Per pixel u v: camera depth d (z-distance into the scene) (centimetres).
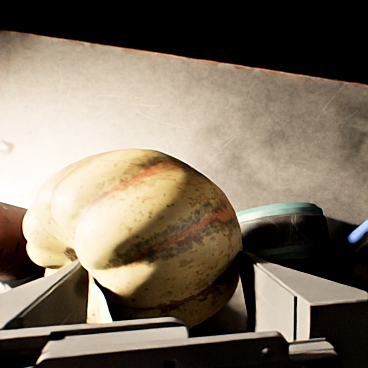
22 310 10.3
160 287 14.6
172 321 9.6
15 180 32.6
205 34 122.2
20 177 32.6
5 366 9.0
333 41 120.9
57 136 32.7
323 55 120.8
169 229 14.4
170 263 14.5
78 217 14.4
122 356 8.1
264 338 8.7
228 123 32.4
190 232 15.0
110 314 16.1
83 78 32.9
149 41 122.6
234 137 32.3
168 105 32.6
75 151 32.6
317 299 11.2
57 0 124.2
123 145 32.5
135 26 123.0
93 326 9.3
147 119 32.6
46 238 16.5
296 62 120.9
